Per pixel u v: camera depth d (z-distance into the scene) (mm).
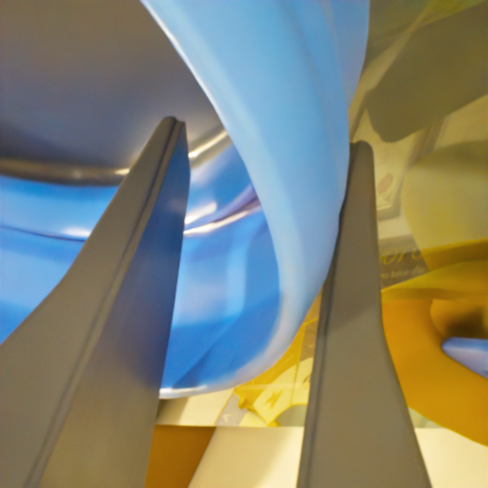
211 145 159
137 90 153
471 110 152
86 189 185
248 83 81
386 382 119
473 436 188
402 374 183
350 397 118
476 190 170
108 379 131
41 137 181
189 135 160
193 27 75
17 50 155
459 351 169
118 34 141
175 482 2225
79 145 178
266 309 141
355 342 122
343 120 103
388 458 113
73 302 127
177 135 143
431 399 186
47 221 189
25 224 192
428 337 178
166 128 143
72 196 186
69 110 167
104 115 164
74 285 128
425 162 169
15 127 181
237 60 80
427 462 1714
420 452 114
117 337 131
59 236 188
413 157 170
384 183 180
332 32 97
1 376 121
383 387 118
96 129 170
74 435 122
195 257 166
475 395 185
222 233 162
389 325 172
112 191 180
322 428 116
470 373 183
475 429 188
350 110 166
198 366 152
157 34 138
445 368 183
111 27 140
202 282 163
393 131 166
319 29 92
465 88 149
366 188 136
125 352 136
